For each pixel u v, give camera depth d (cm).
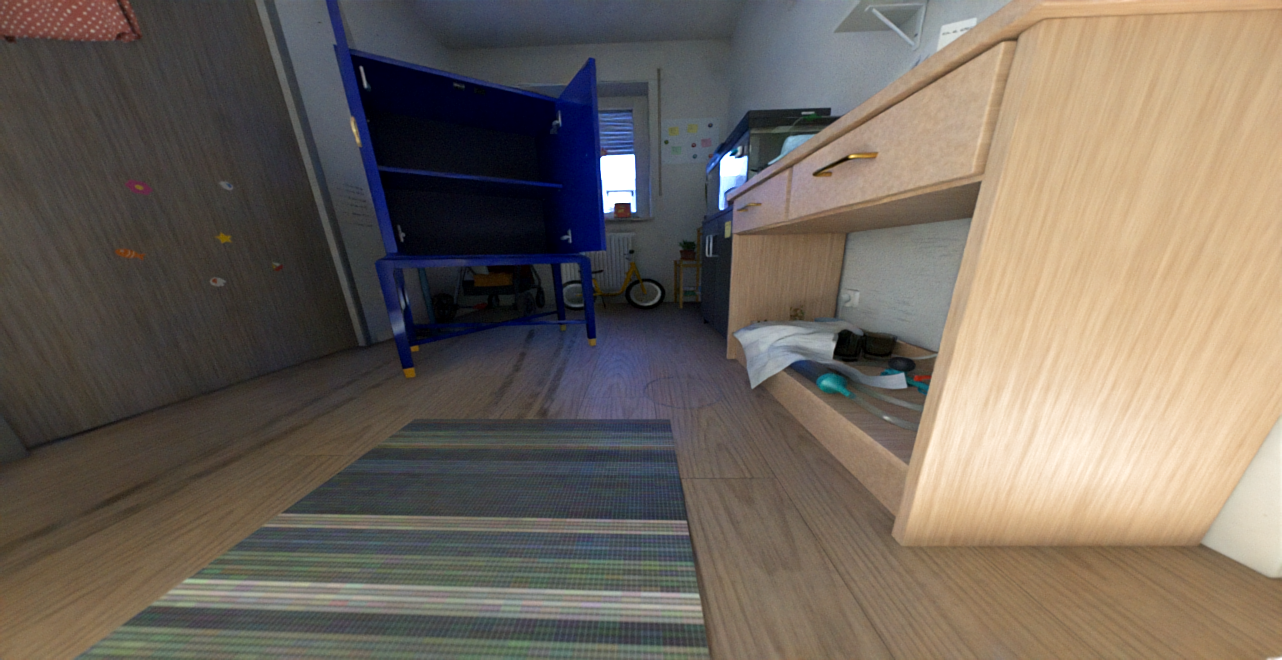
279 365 116.0
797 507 48.0
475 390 94.7
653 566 39.0
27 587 38.6
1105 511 39.1
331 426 75.4
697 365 112.0
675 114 235.4
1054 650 30.2
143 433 74.2
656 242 262.0
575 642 31.5
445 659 30.3
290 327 120.1
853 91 102.6
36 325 69.3
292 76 120.3
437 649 31.1
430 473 57.2
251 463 61.9
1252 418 35.1
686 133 237.8
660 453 61.5
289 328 119.8
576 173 107.7
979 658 29.8
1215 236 29.8
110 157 79.9
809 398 68.0
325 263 134.6
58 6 57.3
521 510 48.3
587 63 88.9
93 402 76.2
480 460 60.6
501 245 147.1
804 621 33.1
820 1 118.4
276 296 115.8
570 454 61.9
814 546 41.6
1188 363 33.4
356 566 39.9
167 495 53.7
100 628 34.0
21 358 67.5
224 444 68.8
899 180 38.7
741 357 111.7
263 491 54.1
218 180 100.7
